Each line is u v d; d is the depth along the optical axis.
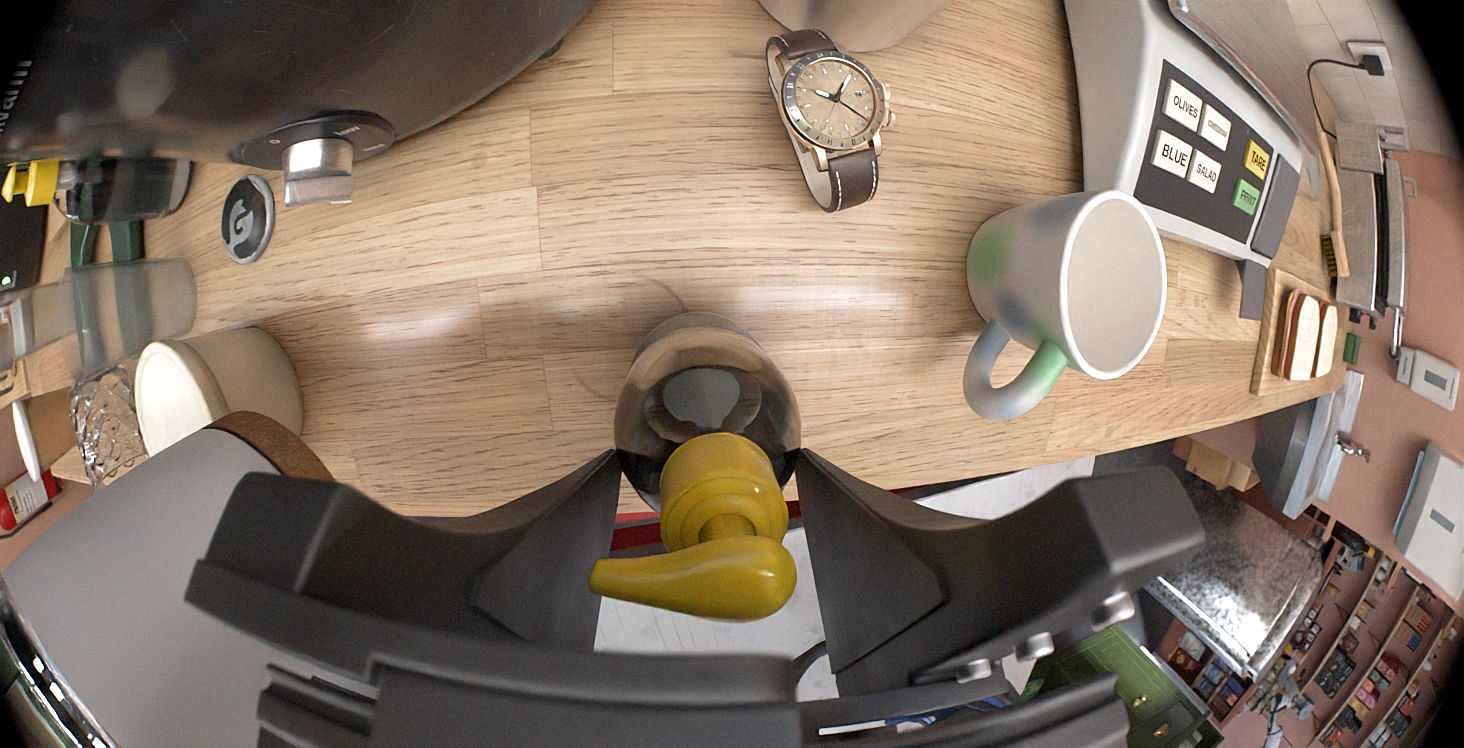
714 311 0.221
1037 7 0.176
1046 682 1.557
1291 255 0.253
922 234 0.218
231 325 0.184
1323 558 1.083
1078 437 0.272
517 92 0.176
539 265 0.204
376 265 0.192
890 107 0.196
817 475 0.122
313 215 0.177
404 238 0.191
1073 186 0.215
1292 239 0.247
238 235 0.164
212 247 0.166
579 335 0.217
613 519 0.136
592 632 0.110
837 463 0.254
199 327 0.179
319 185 0.130
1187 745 0.886
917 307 0.230
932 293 0.229
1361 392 0.396
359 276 0.192
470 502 0.239
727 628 0.332
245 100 0.067
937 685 0.064
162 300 0.165
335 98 0.098
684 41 0.177
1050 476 0.325
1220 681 1.524
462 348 0.212
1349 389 0.439
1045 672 1.546
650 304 0.216
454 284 0.202
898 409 0.248
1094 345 0.190
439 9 0.089
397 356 0.208
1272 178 0.155
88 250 0.114
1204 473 1.284
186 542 0.053
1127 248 0.169
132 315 0.143
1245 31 0.088
